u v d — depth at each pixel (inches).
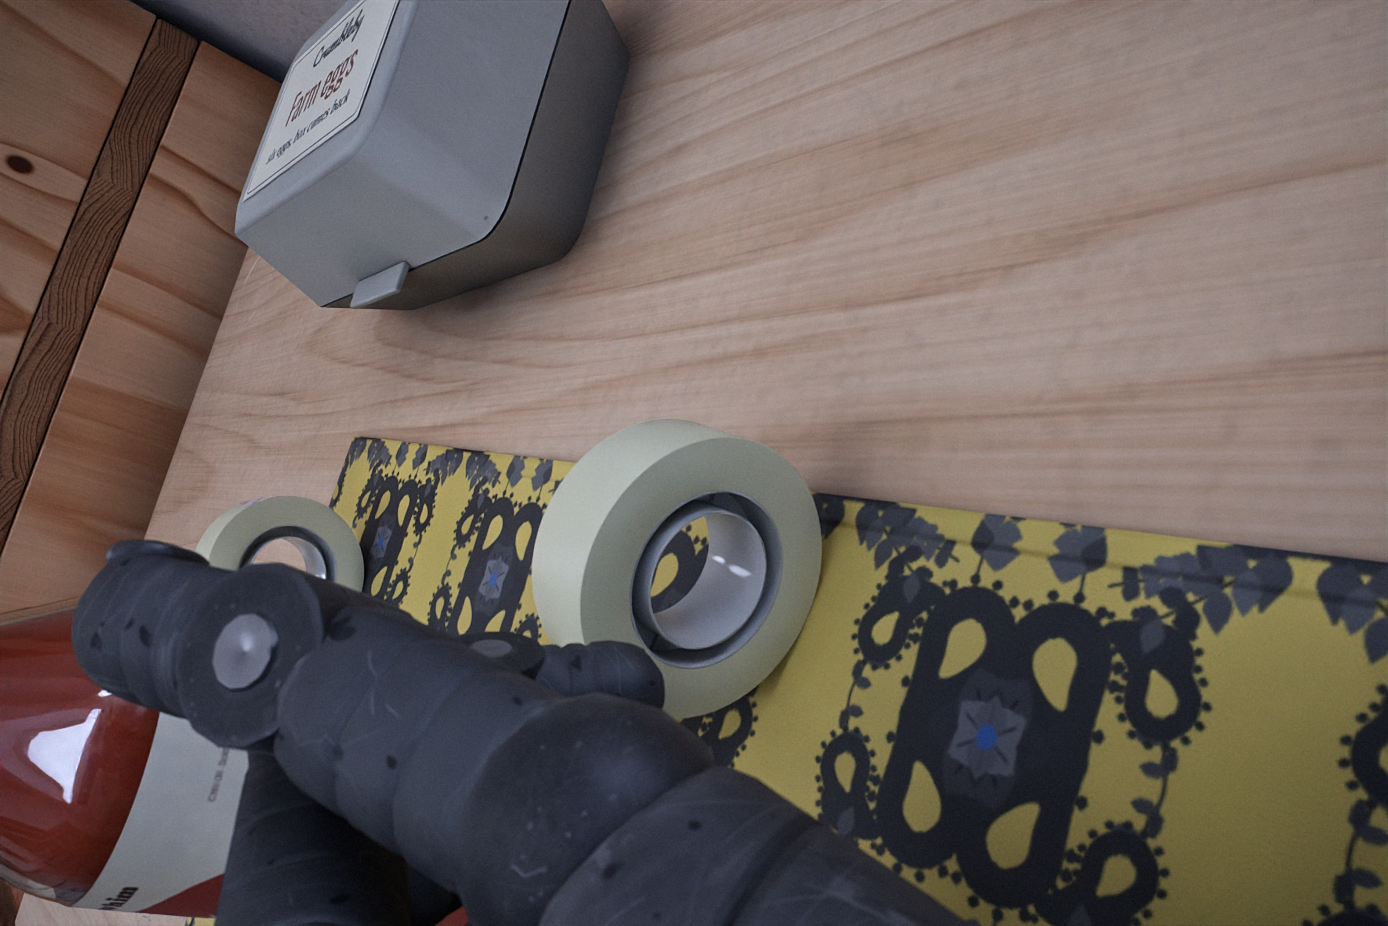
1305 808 5.41
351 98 12.75
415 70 12.15
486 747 3.21
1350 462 5.86
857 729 7.76
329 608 3.67
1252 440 6.33
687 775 3.14
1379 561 5.59
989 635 7.18
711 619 8.30
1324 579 5.70
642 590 7.60
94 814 6.77
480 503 13.24
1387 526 5.61
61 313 25.98
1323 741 5.45
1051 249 7.94
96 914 19.82
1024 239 8.16
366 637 3.56
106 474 26.66
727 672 8.12
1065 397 7.43
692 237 11.71
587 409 12.19
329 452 18.10
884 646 7.82
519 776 3.06
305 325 21.58
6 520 25.24
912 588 7.80
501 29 12.71
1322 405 6.08
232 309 26.89
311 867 3.57
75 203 26.15
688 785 3.01
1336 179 6.43
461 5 12.49
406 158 12.14
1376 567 5.52
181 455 25.99
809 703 8.18
